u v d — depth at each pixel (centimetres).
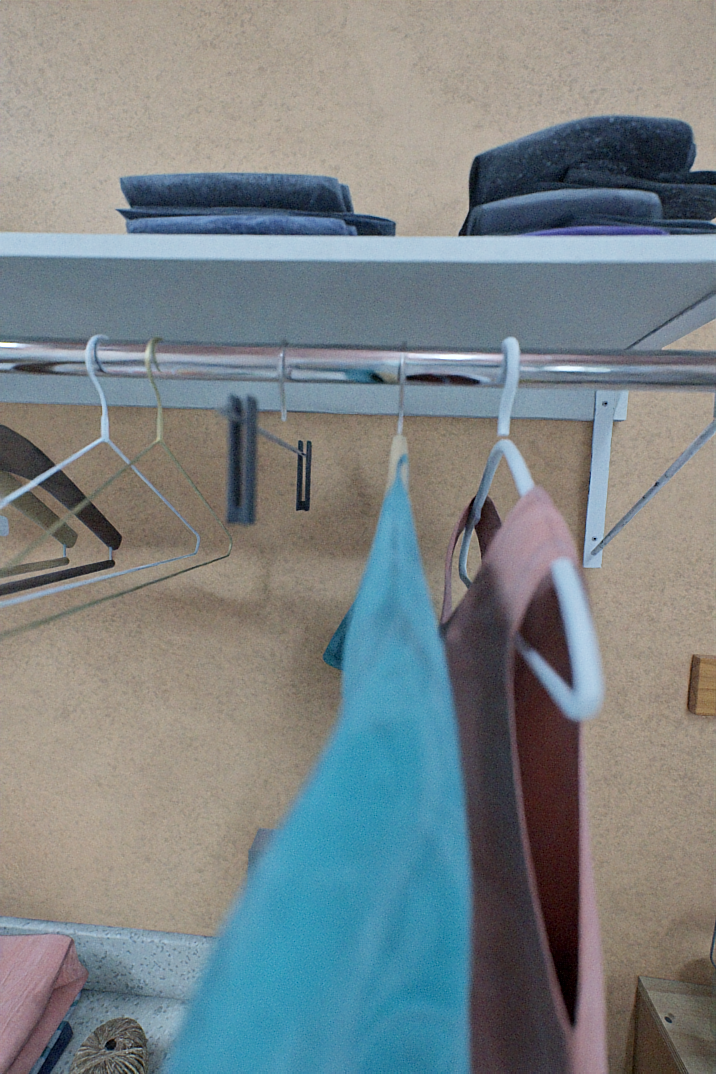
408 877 20.7
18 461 47.9
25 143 71.8
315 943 15.5
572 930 32.2
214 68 69.1
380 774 18.2
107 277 44.6
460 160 67.4
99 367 42.3
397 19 66.9
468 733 34.9
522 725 36.2
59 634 76.4
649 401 67.6
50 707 77.3
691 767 70.4
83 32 70.2
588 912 26.9
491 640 32.1
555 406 66.7
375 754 18.2
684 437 67.5
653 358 38.5
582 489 69.0
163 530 74.0
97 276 44.5
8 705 77.8
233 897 77.0
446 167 67.6
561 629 33.6
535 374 39.4
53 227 72.3
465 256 38.6
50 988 66.1
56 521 63.4
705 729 69.9
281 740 74.8
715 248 37.2
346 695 23.1
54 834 78.6
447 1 66.3
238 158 69.7
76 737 77.3
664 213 46.6
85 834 78.2
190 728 75.8
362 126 68.1
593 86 65.6
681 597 68.9
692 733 70.0
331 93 68.2
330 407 69.1
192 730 75.8
